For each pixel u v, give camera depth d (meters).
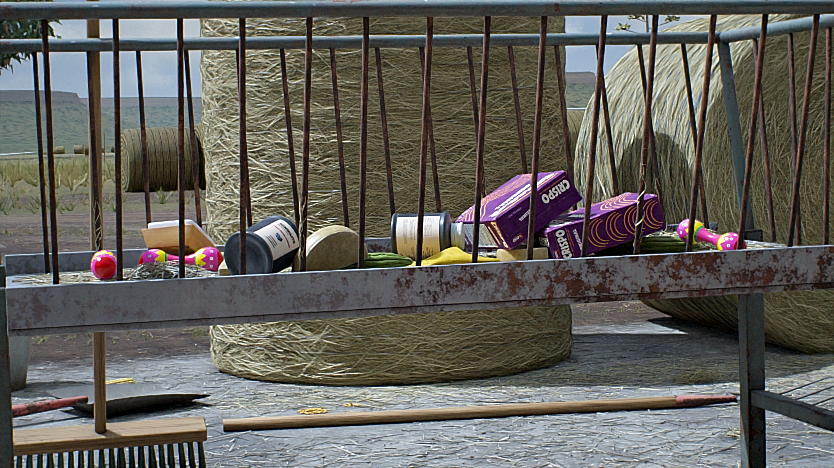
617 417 3.909
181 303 2.237
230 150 4.711
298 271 2.460
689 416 3.908
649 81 2.443
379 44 3.028
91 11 2.174
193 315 2.242
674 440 3.598
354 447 3.617
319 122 4.507
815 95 4.853
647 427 3.778
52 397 4.501
